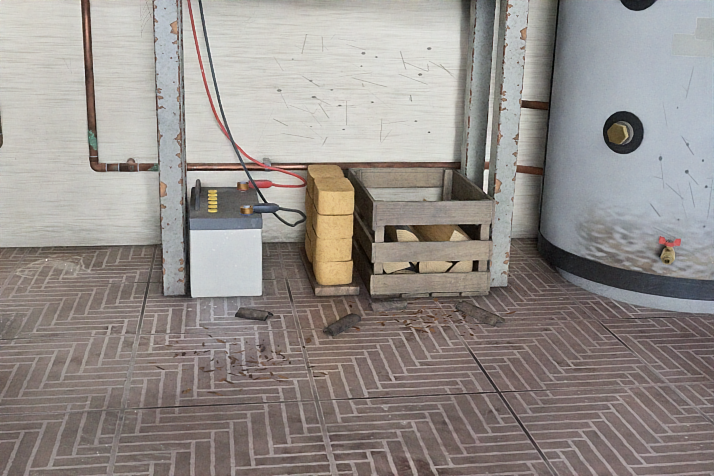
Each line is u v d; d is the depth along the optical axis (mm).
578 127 2149
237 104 2472
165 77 1995
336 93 2505
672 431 1548
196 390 1654
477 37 2335
